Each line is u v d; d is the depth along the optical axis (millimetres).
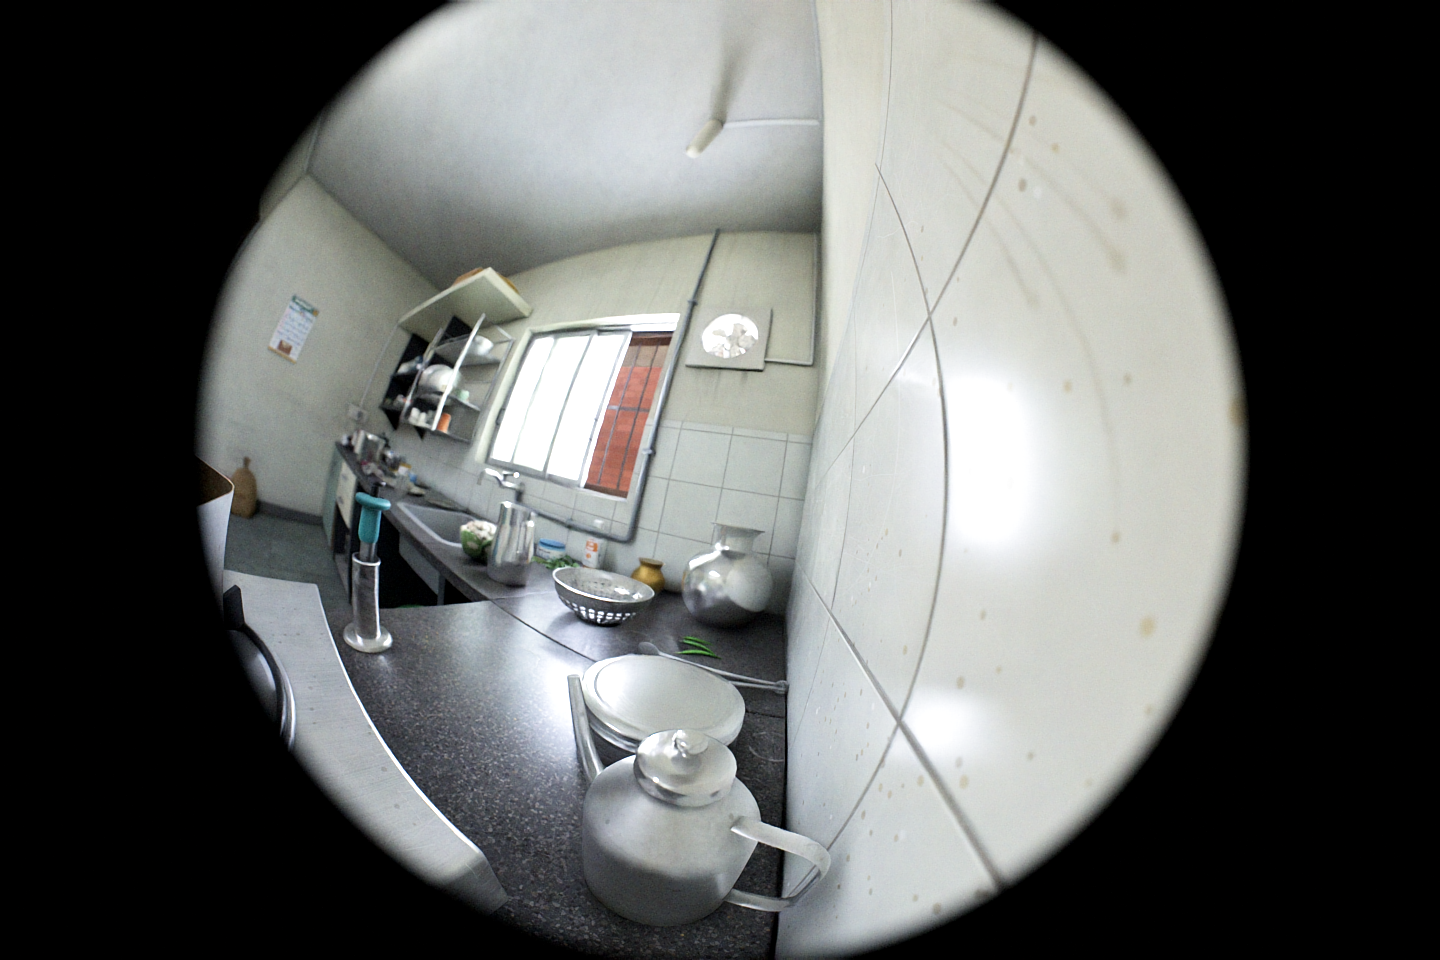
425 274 1703
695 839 54
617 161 1004
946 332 107
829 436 537
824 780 109
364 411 1428
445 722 123
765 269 1296
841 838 52
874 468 218
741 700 267
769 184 1089
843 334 452
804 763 159
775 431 1055
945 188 80
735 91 624
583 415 1371
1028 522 50
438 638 243
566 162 972
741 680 415
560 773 136
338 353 1055
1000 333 67
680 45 407
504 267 1787
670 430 1129
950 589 82
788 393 1086
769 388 1107
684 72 539
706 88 618
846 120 285
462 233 1341
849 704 135
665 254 1478
